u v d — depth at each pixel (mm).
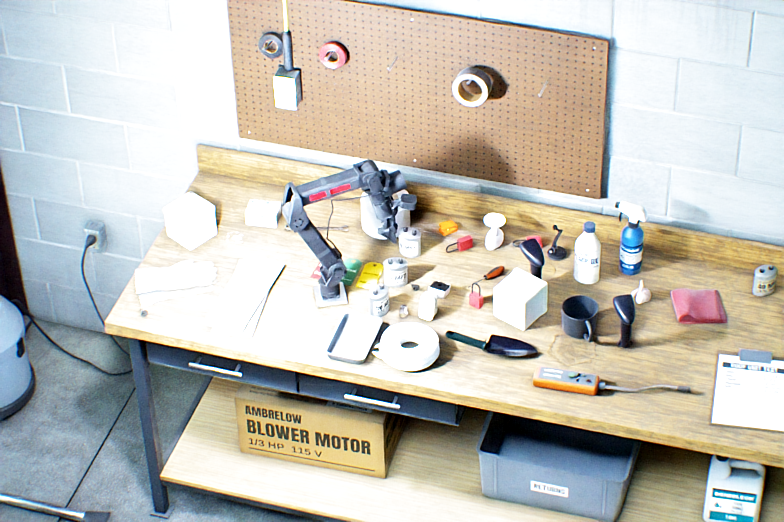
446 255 6222
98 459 6808
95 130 6655
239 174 6530
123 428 6922
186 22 6237
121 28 6333
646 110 5926
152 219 6849
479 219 6345
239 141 6493
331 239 6292
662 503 6336
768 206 6016
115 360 7189
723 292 6063
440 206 6359
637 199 6153
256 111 6354
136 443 6864
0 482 6729
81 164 6777
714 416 5647
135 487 6704
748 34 5645
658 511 6310
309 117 6304
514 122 6072
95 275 7118
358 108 6220
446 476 6448
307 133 6349
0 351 6730
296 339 5938
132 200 6814
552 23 5827
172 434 6896
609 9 5735
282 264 6170
